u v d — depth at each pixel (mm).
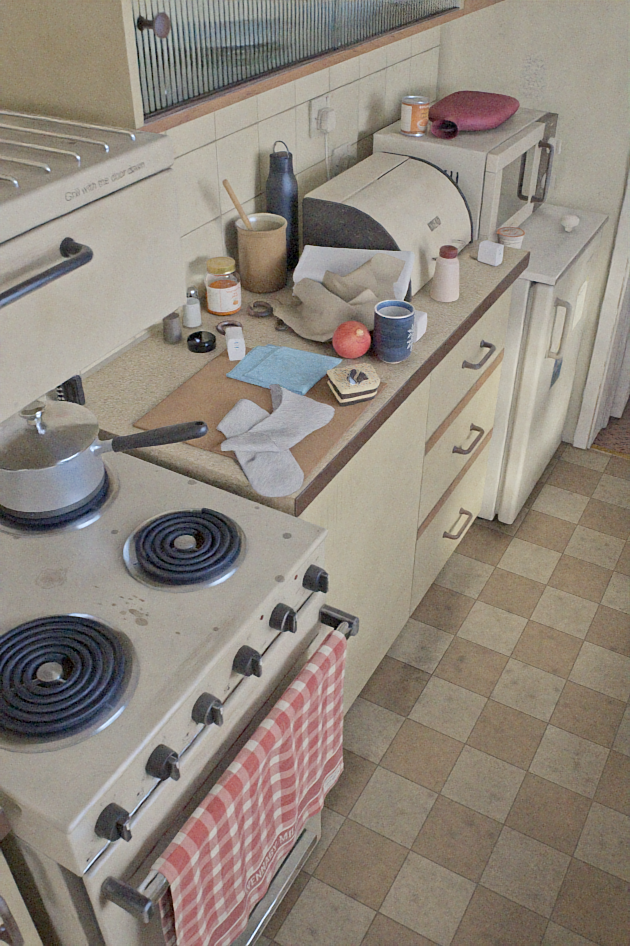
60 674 1020
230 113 1721
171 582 1157
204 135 1671
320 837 1756
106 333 1027
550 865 1763
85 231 944
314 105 1972
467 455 2209
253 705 1204
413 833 1823
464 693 2122
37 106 1141
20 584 1161
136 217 1011
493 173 2045
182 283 1129
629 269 2561
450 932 1654
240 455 1365
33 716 968
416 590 2169
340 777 1934
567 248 2234
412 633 2282
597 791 1900
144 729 973
